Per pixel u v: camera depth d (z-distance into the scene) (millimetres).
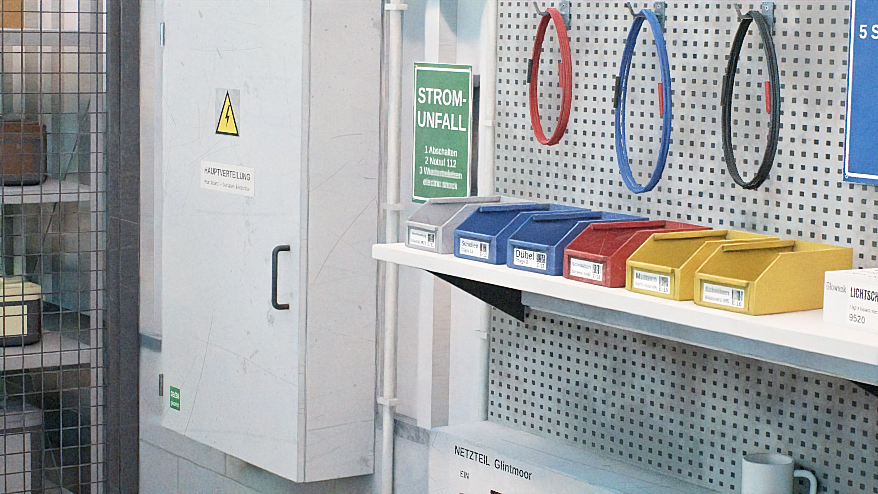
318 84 3776
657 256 2867
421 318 3792
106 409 4865
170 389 4306
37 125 4841
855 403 2784
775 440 2926
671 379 3120
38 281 5492
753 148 2935
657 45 3046
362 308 3894
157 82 4788
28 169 4833
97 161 4764
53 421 5362
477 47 3644
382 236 3897
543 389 3408
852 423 2791
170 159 4249
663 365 3135
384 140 3874
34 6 5398
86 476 5190
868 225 2746
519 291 3432
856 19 2741
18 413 4720
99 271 4859
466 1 3666
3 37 4587
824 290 2574
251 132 3934
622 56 3122
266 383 3935
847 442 2801
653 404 3160
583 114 3275
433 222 3359
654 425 3161
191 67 4143
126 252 4814
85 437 5182
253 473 4397
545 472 3192
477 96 3652
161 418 4783
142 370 4861
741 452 2990
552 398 3388
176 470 4728
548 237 3125
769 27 2887
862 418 2774
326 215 3820
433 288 3752
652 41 3117
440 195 3703
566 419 3357
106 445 4877
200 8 4095
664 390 3136
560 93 3325
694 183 3050
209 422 4156
